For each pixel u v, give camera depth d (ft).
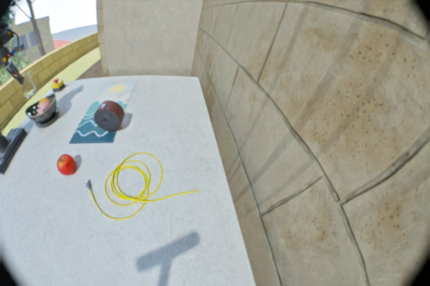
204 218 1.173
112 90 2.181
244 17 1.624
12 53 0.513
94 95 2.009
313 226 0.764
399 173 0.310
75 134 1.398
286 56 1.022
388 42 0.284
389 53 0.299
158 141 1.653
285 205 1.072
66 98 1.815
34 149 1.047
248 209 1.683
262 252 1.294
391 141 0.359
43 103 1.152
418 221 0.169
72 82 2.188
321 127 0.777
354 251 0.434
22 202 0.631
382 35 0.300
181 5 4.952
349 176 0.576
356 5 0.359
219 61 2.773
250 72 1.624
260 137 1.481
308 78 0.843
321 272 0.585
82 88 2.093
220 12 2.618
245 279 0.843
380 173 0.405
